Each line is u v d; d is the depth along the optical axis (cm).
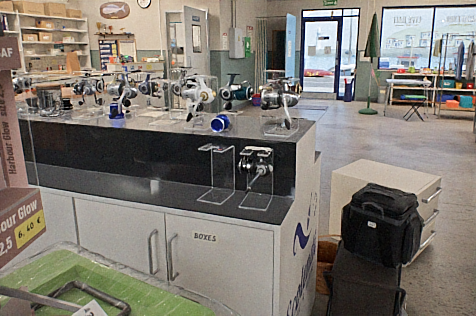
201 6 688.9
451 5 819.3
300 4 925.7
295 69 964.9
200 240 109.2
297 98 120.2
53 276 52.4
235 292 108.8
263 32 876.1
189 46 631.1
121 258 122.0
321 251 209.2
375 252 153.1
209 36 696.2
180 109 145.6
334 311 159.5
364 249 156.9
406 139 526.3
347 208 164.4
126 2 742.5
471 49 655.5
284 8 941.5
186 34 618.0
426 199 206.6
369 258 156.5
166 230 112.9
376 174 235.3
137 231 117.0
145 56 754.3
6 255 15.6
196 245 110.1
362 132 572.2
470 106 673.8
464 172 381.9
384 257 147.6
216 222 105.9
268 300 105.4
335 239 247.1
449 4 814.6
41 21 676.7
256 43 888.4
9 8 610.3
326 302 185.0
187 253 111.9
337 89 946.4
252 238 102.8
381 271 151.0
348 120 671.8
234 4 744.9
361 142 509.4
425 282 199.8
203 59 689.1
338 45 923.6
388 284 142.3
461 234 252.1
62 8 712.9
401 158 433.3
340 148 477.9
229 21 726.4
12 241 16.0
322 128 602.4
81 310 13.8
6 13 617.1
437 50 663.4
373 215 152.0
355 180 229.1
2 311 16.2
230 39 730.1
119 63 604.7
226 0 705.3
